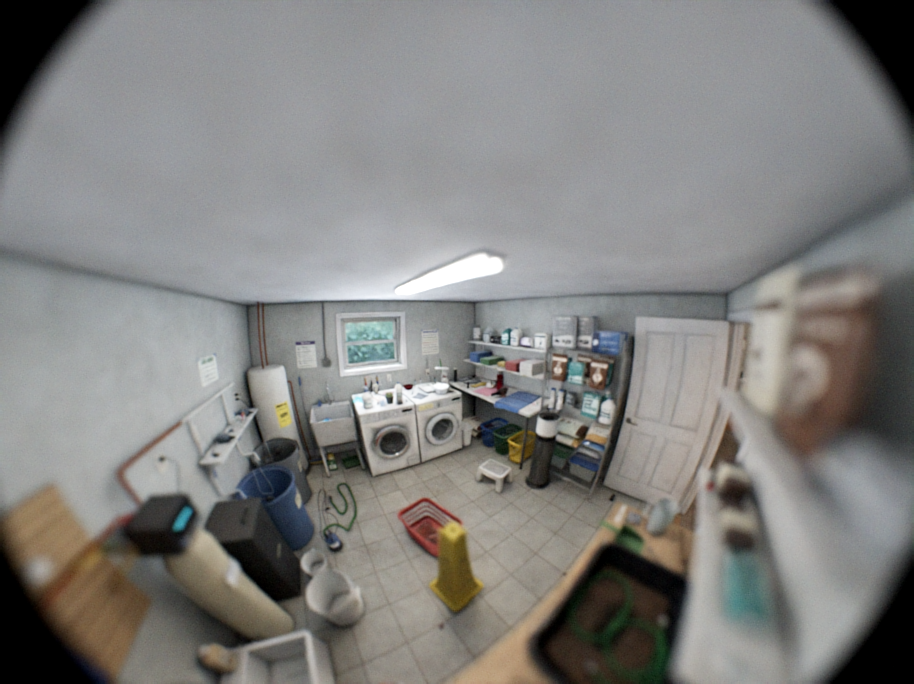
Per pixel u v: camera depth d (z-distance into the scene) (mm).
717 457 1469
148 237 178
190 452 581
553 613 330
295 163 219
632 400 1667
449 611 719
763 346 274
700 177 175
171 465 408
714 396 985
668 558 421
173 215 176
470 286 1939
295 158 208
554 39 69
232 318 1445
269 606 358
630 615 256
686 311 1282
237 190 219
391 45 79
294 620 425
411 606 737
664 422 1363
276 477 1281
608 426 1876
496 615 677
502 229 625
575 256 844
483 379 3787
